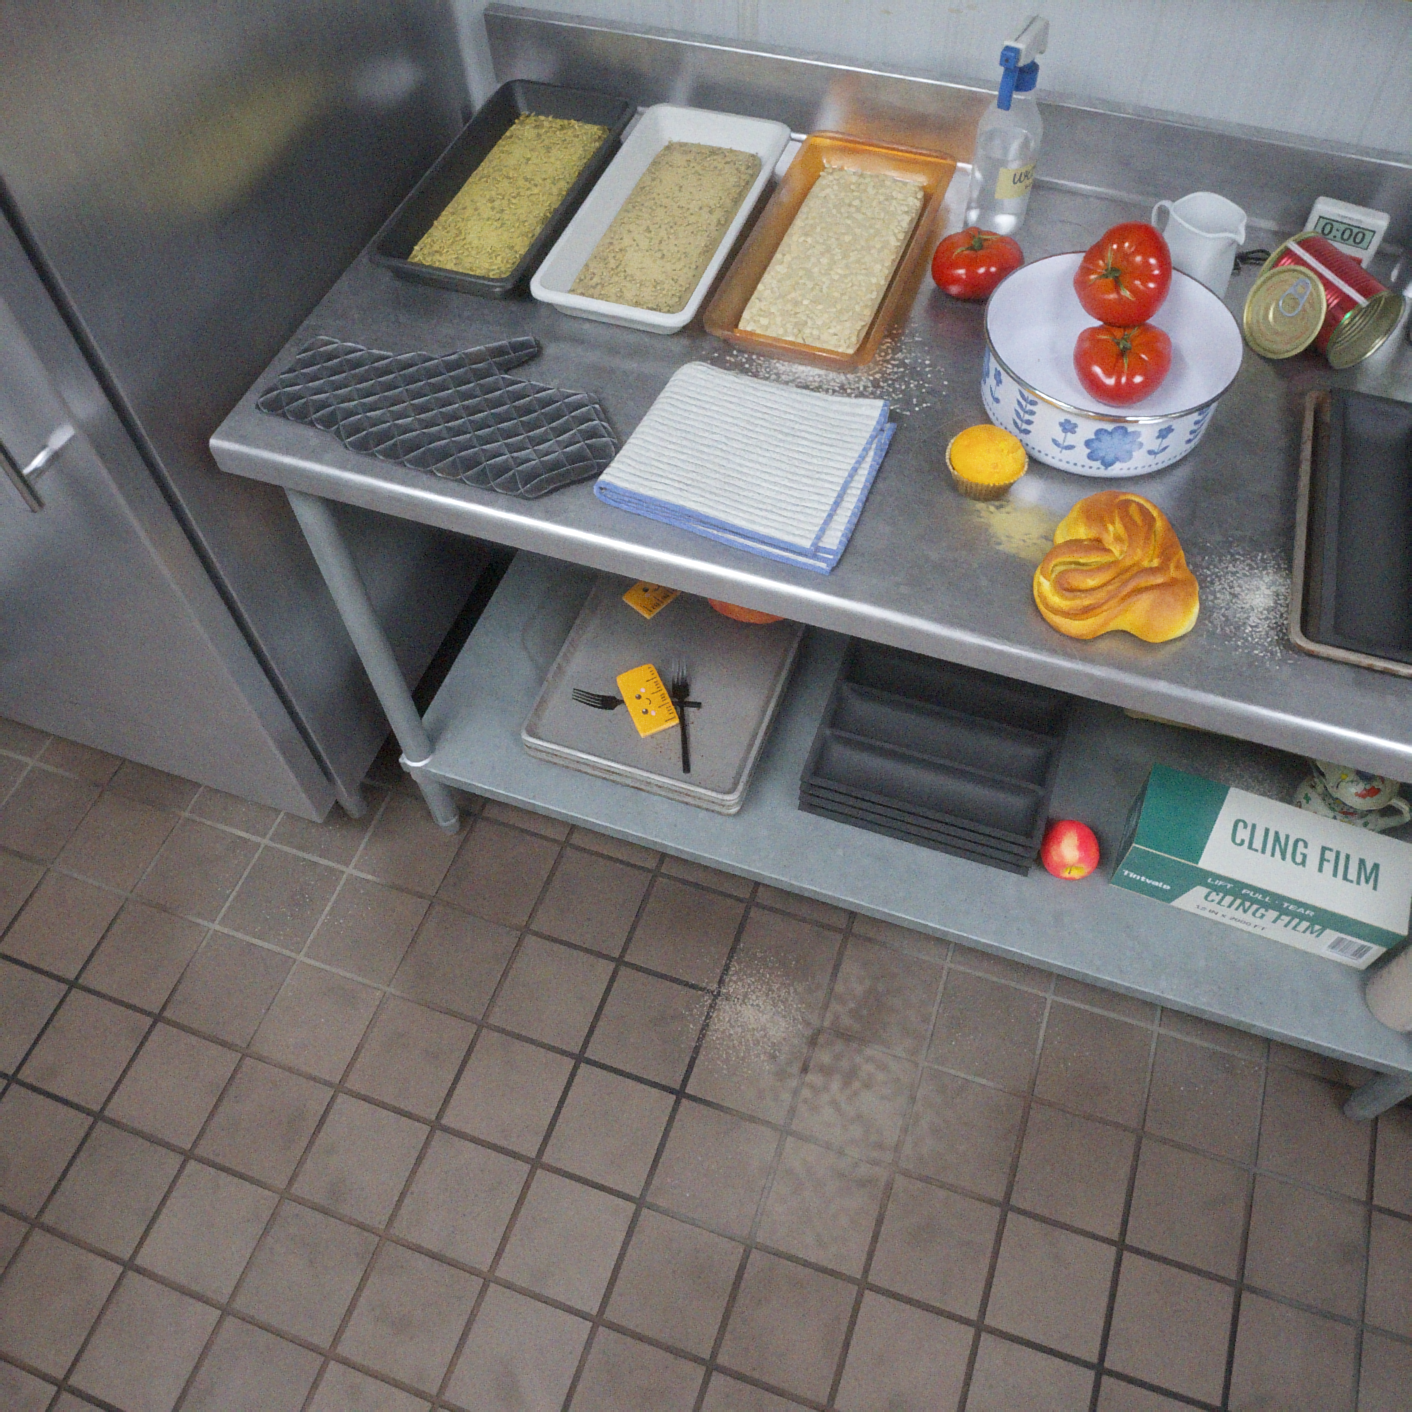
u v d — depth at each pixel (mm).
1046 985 1788
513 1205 1636
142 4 1034
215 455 1204
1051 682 1043
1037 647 1026
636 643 1807
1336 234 1261
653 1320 1552
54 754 2059
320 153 1330
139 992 1818
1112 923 1585
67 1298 1580
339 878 1916
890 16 1338
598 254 1321
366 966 1832
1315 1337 1516
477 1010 1790
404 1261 1599
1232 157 1292
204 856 1943
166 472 1236
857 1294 1567
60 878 1927
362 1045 1769
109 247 1078
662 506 1099
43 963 1847
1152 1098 1692
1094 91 1327
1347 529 1081
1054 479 1132
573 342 1257
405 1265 1596
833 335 1235
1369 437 1144
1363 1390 1481
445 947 1847
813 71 1377
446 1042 1764
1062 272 1186
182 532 1297
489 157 1427
